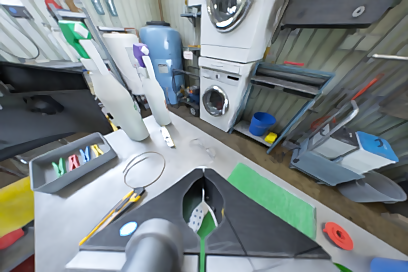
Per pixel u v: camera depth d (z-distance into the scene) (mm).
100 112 378
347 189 995
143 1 1549
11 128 480
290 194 238
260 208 52
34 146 538
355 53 832
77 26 155
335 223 200
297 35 981
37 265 158
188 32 1671
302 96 1001
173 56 1675
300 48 1005
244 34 845
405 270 139
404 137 898
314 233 190
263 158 1324
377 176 951
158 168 281
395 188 869
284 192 241
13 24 987
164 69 1745
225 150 332
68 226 192
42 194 227
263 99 1479
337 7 621
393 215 868
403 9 643
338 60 903
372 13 567
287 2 885
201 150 329
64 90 119
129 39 1328
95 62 192
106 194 232
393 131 876
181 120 440
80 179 253
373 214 928
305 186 1088
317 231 198
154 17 1729
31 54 1127
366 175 998
